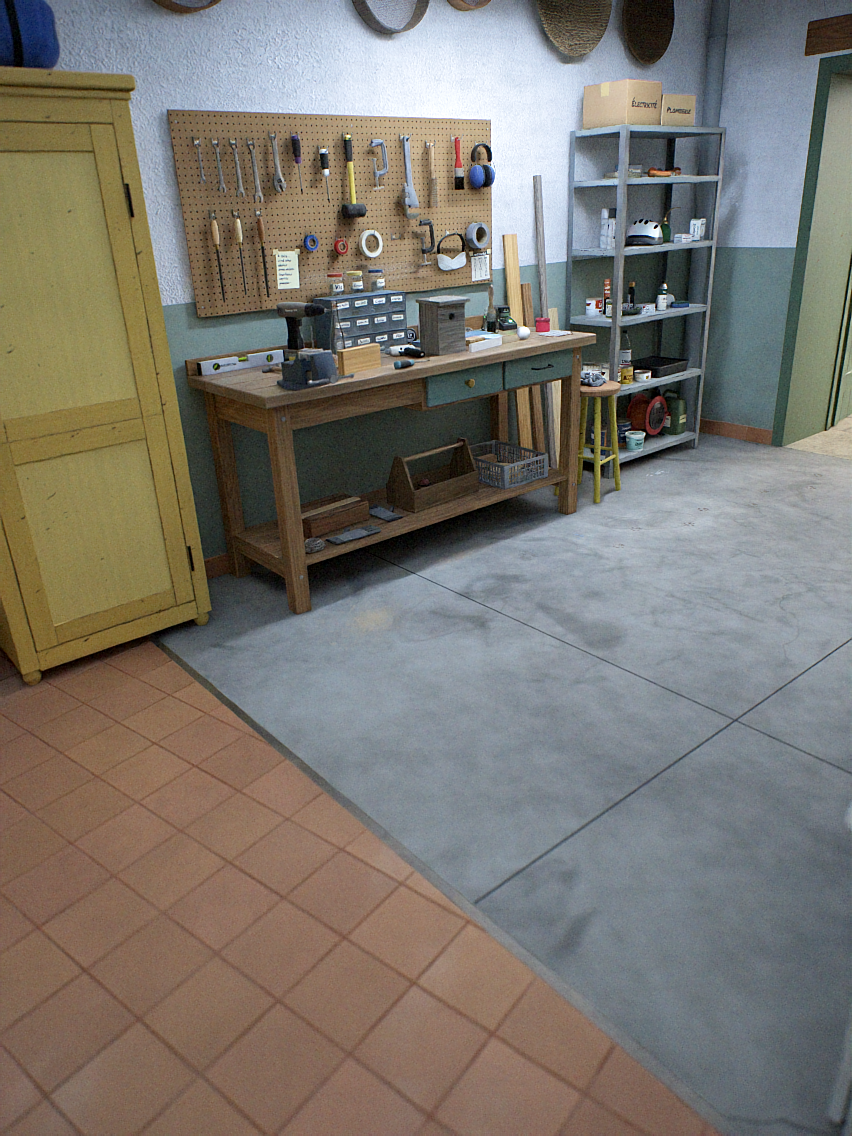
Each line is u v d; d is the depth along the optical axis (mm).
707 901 1912
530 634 3127
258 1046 1628
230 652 3098
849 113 4650
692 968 1748
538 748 2474
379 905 1946
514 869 2030
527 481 4127
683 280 5332
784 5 4517
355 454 4065
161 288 3240
